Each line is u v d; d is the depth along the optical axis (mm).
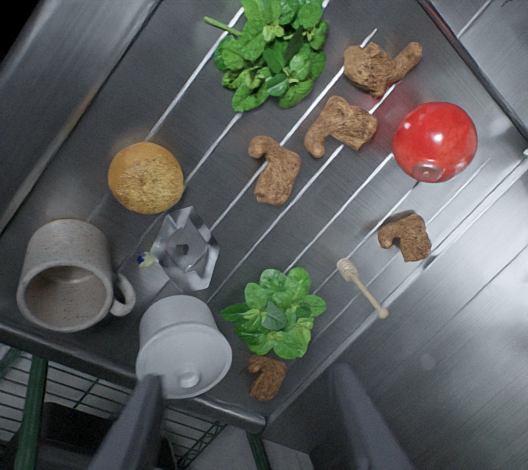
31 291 476
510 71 706
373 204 600
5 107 425
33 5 1151
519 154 621
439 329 733
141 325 569
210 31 451
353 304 678
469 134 485
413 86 534
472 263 679
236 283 606
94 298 503
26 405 635
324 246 613
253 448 905
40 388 662
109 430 896
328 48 488
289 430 761
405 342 727
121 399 1299
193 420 1134
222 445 1017
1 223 478
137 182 467
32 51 409
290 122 517
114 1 407
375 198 597
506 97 690
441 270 670
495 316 677
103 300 481
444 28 498
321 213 587
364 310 690
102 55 425
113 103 461
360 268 648
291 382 727
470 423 635
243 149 519
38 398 646
